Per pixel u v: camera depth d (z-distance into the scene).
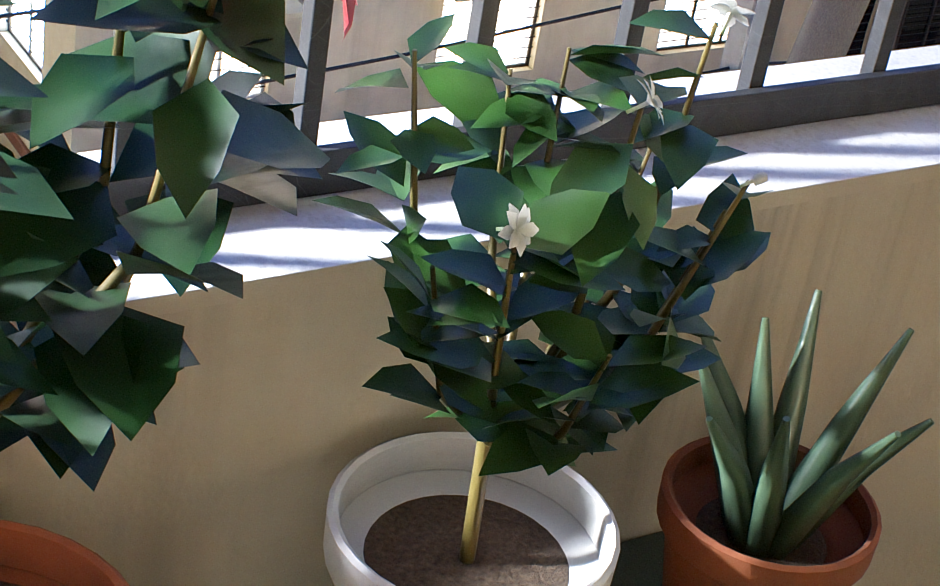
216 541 1.015
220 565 1.026
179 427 0.958
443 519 1.010
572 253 0.784
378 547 0.982
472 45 0.939
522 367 0.849
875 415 1.283
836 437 1.063
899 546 1.391
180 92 0.669
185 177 0.635
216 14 0.644
